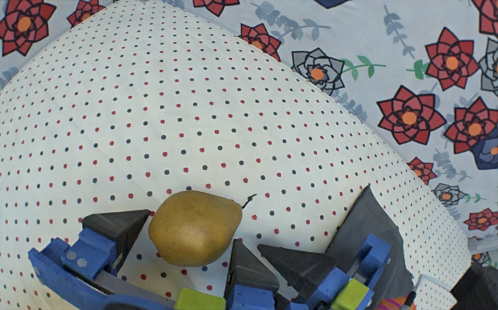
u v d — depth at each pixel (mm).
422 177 309
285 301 110
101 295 70
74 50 237
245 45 319
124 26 279
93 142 198
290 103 289
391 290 198
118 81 236
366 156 291
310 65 297
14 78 187
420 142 268
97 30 263
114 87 231
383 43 206
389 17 176
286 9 245
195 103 250
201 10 311
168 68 262
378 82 251
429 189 313
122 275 156
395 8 163
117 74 239
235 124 252
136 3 312
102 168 191
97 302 67
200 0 295
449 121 208
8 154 153
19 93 184
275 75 305
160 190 200
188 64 273
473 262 272
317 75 304
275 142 256
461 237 299
